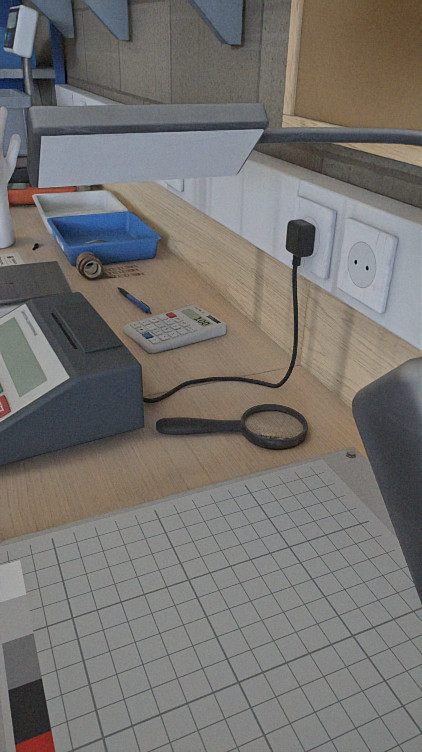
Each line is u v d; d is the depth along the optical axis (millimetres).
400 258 595
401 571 519
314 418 761
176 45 1181
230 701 414
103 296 1104
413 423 83
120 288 1117
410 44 575
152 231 1311
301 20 730
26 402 641
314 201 718
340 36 669
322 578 510
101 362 672
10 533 573
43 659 438
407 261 586
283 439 696
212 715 405
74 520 590
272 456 689
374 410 90
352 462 654
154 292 1128
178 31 1160
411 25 570
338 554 535
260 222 856
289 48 755
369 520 574
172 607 481
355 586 504
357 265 647
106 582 501
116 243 1235
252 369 871
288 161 872
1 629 460
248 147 448
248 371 865
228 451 695
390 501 91
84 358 680
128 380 674
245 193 883
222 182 951
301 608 483
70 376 649
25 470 656
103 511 602
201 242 1165
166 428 711
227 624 468
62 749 384
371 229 616
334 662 442
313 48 719
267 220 835
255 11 883
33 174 415
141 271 1228
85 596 488
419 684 428
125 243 1249
